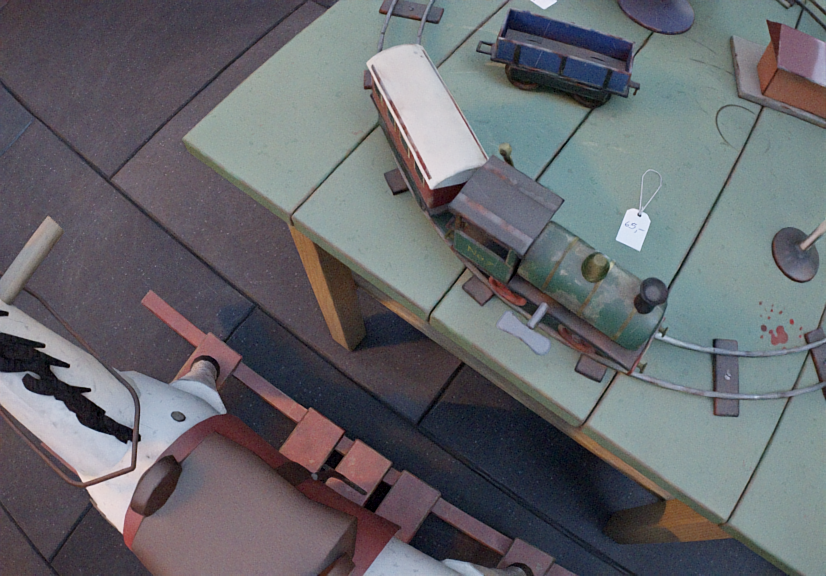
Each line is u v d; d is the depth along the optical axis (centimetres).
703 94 56.1
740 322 47.2
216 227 120.2
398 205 50.9
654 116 54.8
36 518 97.5
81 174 125.6
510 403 107.5
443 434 105.5
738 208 51.2
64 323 50.1
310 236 51.3
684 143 53.7
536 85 54.1
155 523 45.3
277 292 115.1
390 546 51.2
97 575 94.3
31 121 132.7
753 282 48.5
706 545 97.2
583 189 51.6
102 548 96.3
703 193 51.7
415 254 49.3
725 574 94.9
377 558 48.6
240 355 99.8
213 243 118.9
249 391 108.1
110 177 125.5
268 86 55.8
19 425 104.3
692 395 45.0
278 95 55.3
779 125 55.1
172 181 124.3
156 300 97.8
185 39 140.4
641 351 41.4
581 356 45.7
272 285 115.6
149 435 49.5
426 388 108.5
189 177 124.7
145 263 117.3
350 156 52.7
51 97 135.1
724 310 47.6
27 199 123.6
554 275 39.4
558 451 104.3
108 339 111.4
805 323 47.1
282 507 46.7
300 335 112.4
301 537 45.4
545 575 85.5
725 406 44.1
